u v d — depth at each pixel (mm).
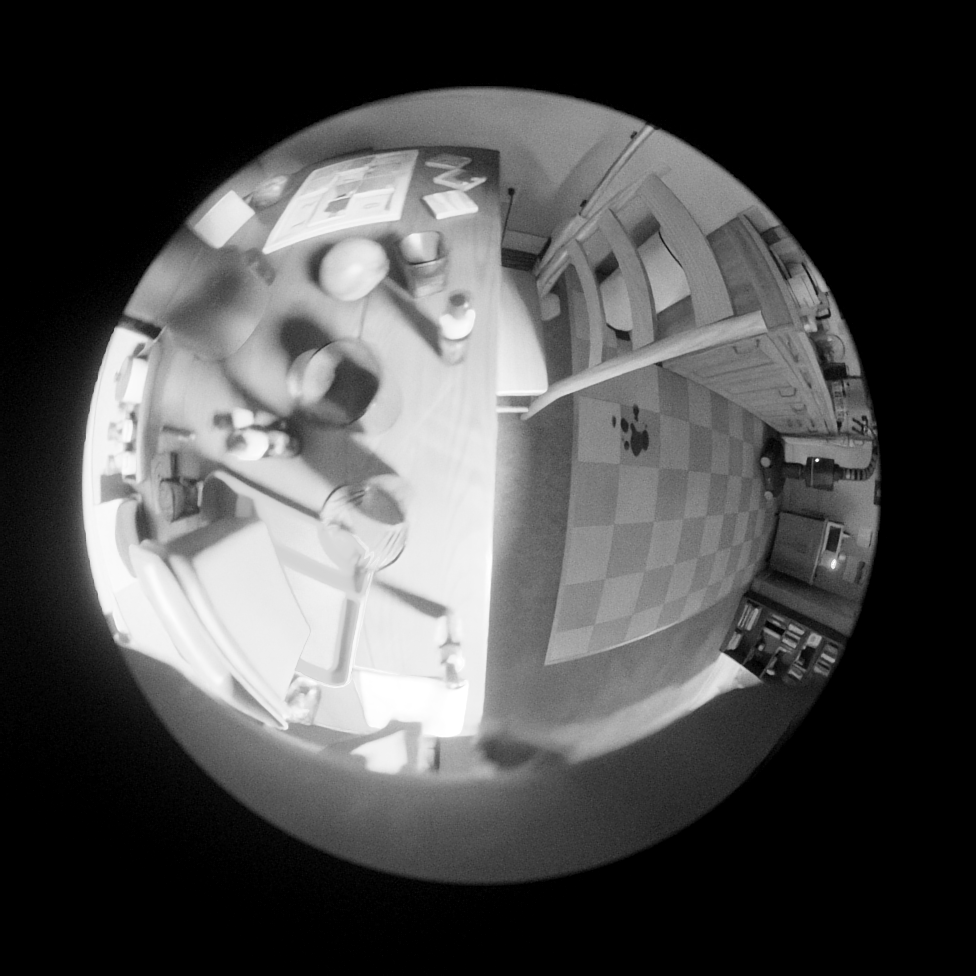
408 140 232
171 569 69
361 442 240
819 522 886
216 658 124
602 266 933
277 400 217
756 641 1208
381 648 267
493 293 241
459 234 222
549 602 1135
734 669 2071
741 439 1303
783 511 1483
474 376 250
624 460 1114
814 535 939
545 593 1125
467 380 249
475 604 278
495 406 257
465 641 282
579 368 1030
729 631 1620
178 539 111
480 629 283
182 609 103
